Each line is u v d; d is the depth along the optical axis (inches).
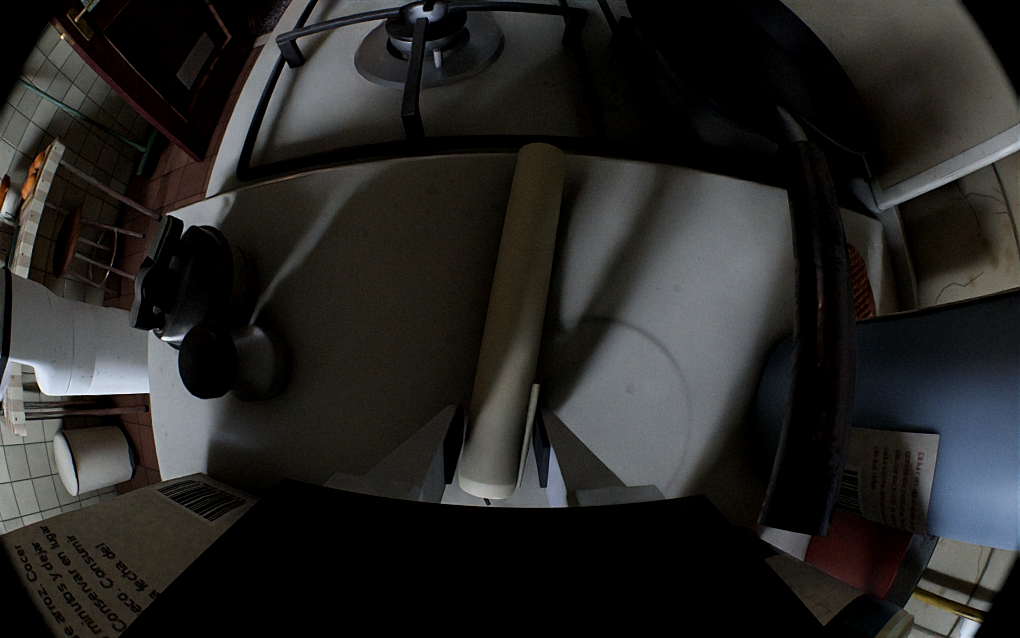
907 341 2.50
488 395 4.35
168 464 4.25
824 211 3.05
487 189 5.51
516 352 4.40
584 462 3.09
